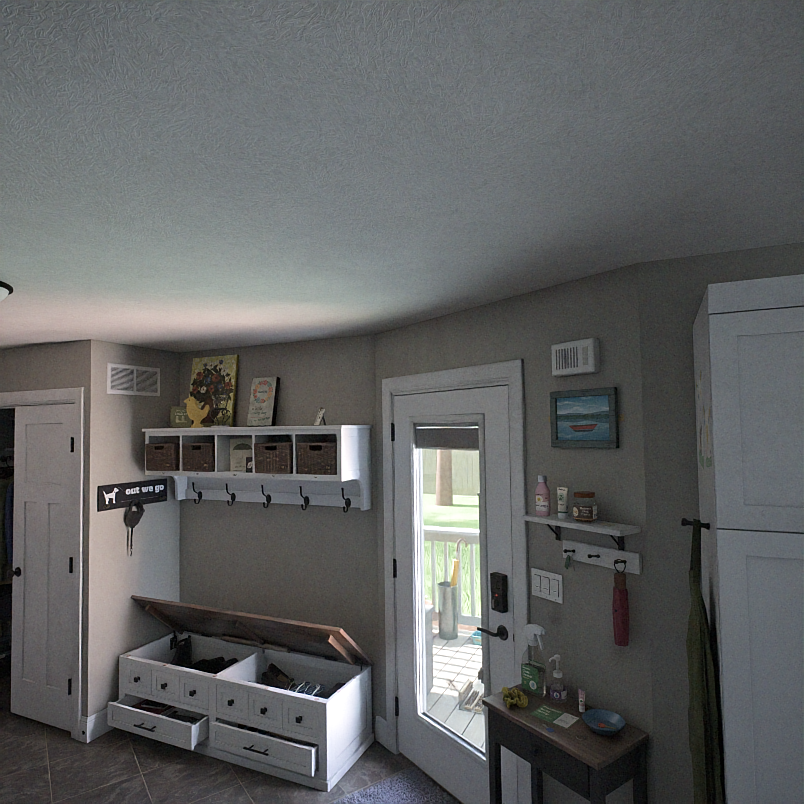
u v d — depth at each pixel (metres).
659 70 0.905
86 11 0.759
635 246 1.801
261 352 3.769
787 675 1.271
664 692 1.904
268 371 3.739
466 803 2.683
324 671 3.442
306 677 3.495
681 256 1.916
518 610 2.408
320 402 3.558
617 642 1.943
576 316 2.196
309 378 3.599
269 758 2.949
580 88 0.950
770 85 0.950
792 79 0.934
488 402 2.593
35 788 2.903
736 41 0.839
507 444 2.491
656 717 1.912
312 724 2.905
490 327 2.589
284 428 3.221
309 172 1.246
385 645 3.272
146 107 0.986
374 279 2.154
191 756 3.167
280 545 3.652
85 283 2.149
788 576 1.277
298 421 3.624
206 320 2.909
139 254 1.806
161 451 3.594
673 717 1.890
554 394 2.250
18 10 0.756
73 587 3.415
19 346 3.688
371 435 3.396
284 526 3.644
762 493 1.303
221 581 3.849
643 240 1.743
